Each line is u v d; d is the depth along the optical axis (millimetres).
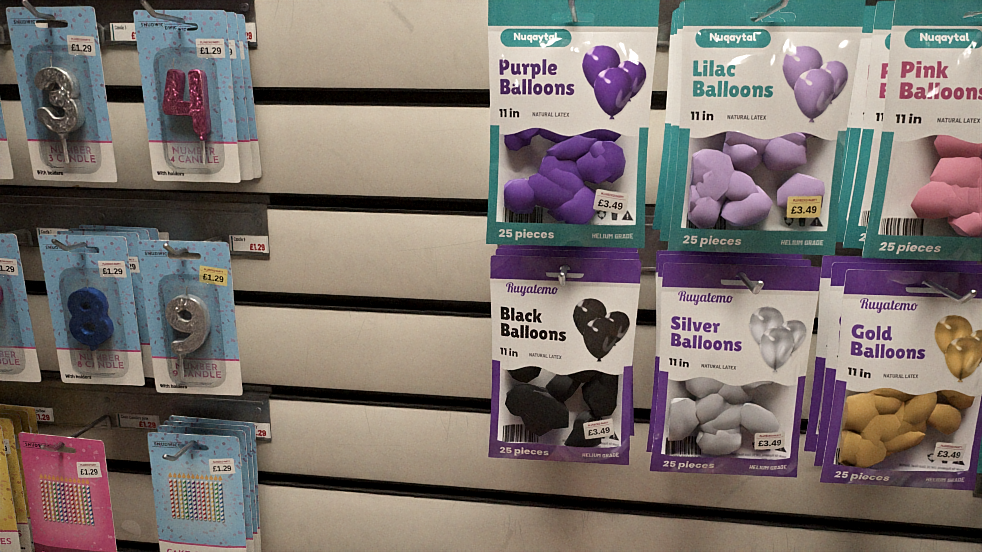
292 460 779
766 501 719
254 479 773
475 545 773
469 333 720
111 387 785
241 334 753
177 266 666
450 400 753
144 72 656
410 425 751
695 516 734
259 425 771
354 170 698
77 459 723
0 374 725
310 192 709
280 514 796
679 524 736
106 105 644
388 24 663
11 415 770
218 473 733
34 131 662
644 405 713
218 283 668
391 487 785
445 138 680
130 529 827
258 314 745
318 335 742
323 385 754
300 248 723
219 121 661
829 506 711
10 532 773
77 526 738
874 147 566
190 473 736
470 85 666
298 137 698
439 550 780
